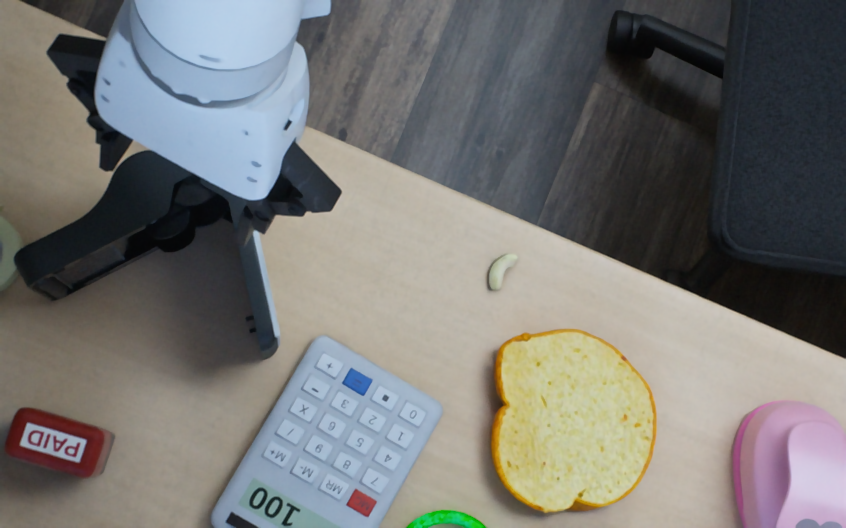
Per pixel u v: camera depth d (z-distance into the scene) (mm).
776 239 1426
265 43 699
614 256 1870
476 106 1854
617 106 1881
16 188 1048
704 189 1893
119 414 1050
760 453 1074
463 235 1094
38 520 1038
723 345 1120
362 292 1081
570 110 1872
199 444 1057
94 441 972
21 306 1044
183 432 1056
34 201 1050
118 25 748
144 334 1056
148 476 1051
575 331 1081
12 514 1036
